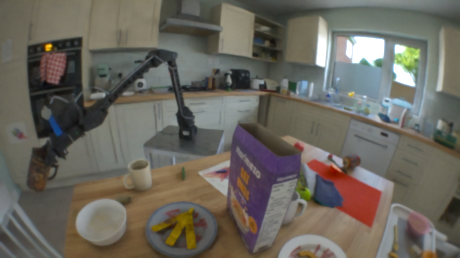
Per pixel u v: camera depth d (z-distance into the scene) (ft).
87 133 4.106
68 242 0.807
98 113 1.487
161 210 1.439
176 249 1.063
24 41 1.972
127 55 5.624
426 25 2.614
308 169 2.147
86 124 1.367
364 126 4.603
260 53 9.443
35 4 1.757
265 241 1.087
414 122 3.615
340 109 5.361
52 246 1.009
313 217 1.497
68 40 2.929
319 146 6.248
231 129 7.482
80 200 1.323
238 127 1.299
